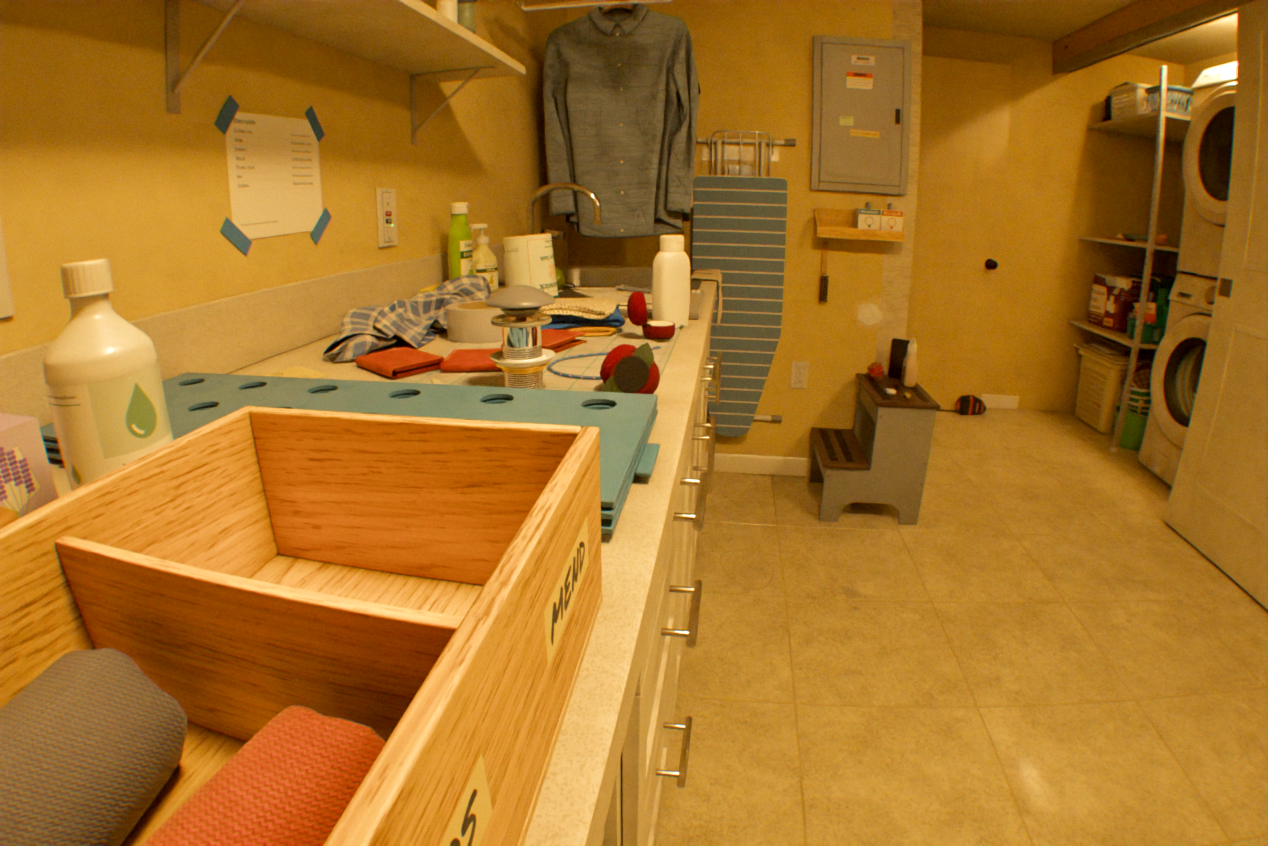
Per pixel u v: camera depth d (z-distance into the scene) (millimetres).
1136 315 2766
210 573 180
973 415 3447
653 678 772
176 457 256
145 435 316
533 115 2001
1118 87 2677
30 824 110
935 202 3190
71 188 509
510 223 1871
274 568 319
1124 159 3023
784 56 2204
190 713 202
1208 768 993
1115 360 2946
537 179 2100
